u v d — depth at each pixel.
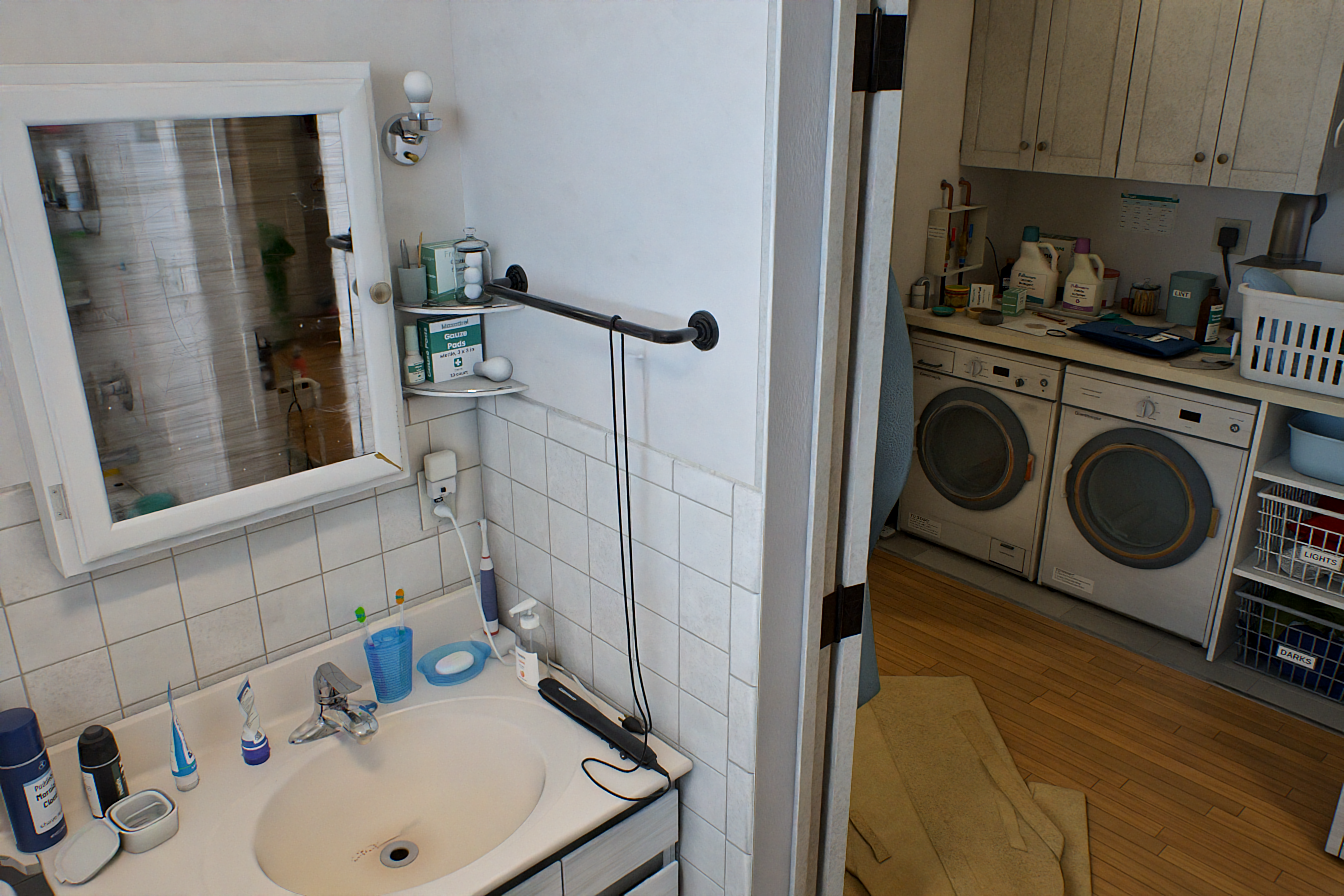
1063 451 3.569
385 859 1.662
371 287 1.557
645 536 1.609
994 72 3.769
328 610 1.794
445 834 1.713
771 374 1.341
